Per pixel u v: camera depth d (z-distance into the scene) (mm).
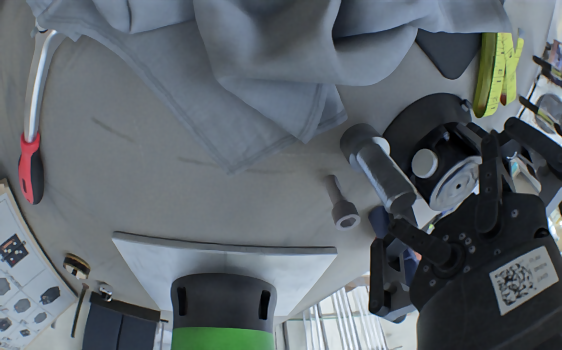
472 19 79
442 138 128
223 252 212
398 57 87
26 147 95
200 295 220
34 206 165
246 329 204
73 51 88
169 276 243
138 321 340
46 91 98
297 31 65
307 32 63
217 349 175
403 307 93
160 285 261
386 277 116
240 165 157
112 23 70
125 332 306
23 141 93
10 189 134
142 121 128
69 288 306
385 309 99
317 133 144
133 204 174
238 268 235
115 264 244
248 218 196
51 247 221
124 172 152
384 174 112
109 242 210
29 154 101
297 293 303
